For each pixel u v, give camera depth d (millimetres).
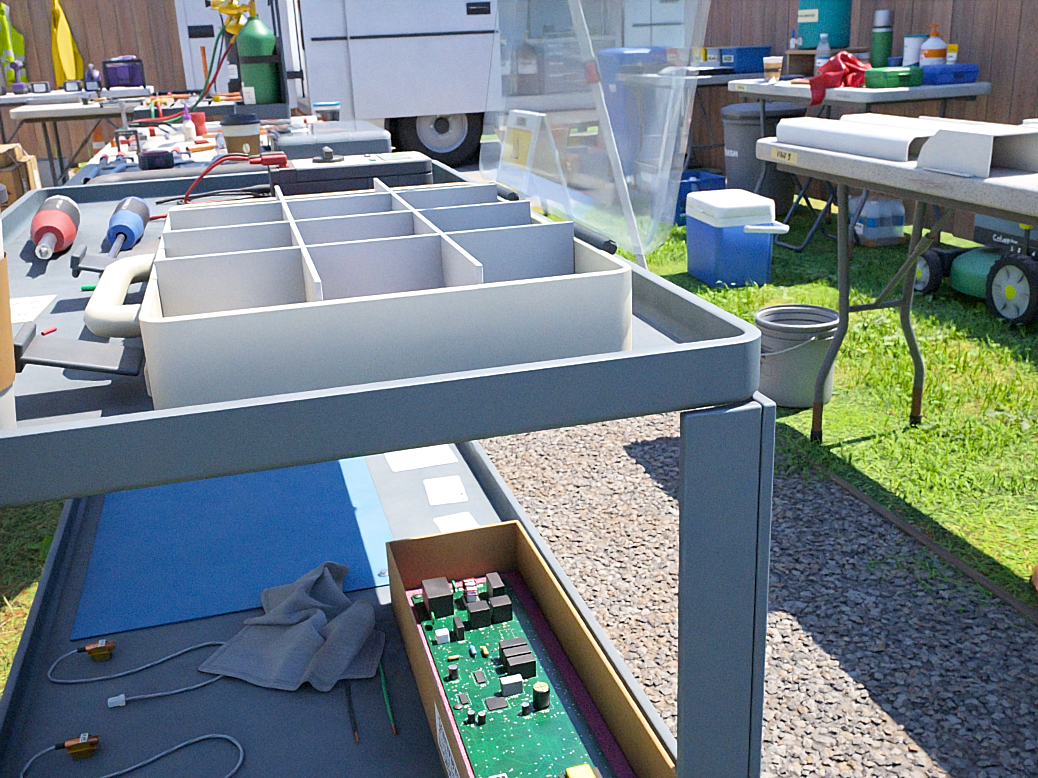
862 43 5240
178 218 695
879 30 4707
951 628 1792
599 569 2051
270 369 474
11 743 763
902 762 1484
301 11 7515
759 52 5787
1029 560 2006
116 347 532
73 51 9200
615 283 508
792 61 5155
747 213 4060
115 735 770
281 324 469
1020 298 3392
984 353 3122
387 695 799
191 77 7643
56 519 2369
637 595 1947
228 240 623
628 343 524
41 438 417
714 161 7018
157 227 1010
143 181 1189
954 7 4560
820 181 5781
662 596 1944
